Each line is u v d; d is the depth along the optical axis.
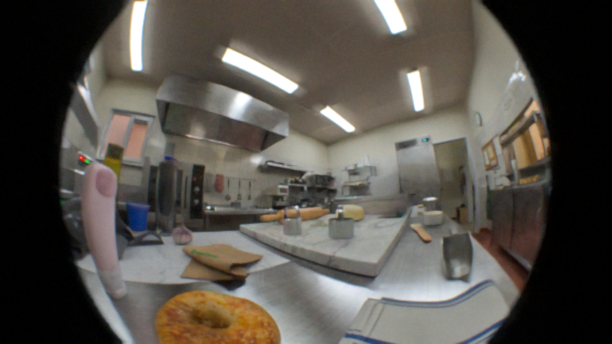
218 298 0.076
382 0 0.550
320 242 0.290
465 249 0.117
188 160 1.750
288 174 3.209
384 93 2.113
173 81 0.934
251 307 0.075
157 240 0.211
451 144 3.115
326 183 3.524
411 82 1.625
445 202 3.161
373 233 0.322
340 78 1.891
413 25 0.737
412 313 0.063
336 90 2.174
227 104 1.450
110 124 0.690
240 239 0.376
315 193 3.786
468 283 0.058
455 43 0.628
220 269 0.150
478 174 1.507
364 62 1.520
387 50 1.238
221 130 2.048
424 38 0.838
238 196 2.239
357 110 2.729
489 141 1.025
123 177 0.912
